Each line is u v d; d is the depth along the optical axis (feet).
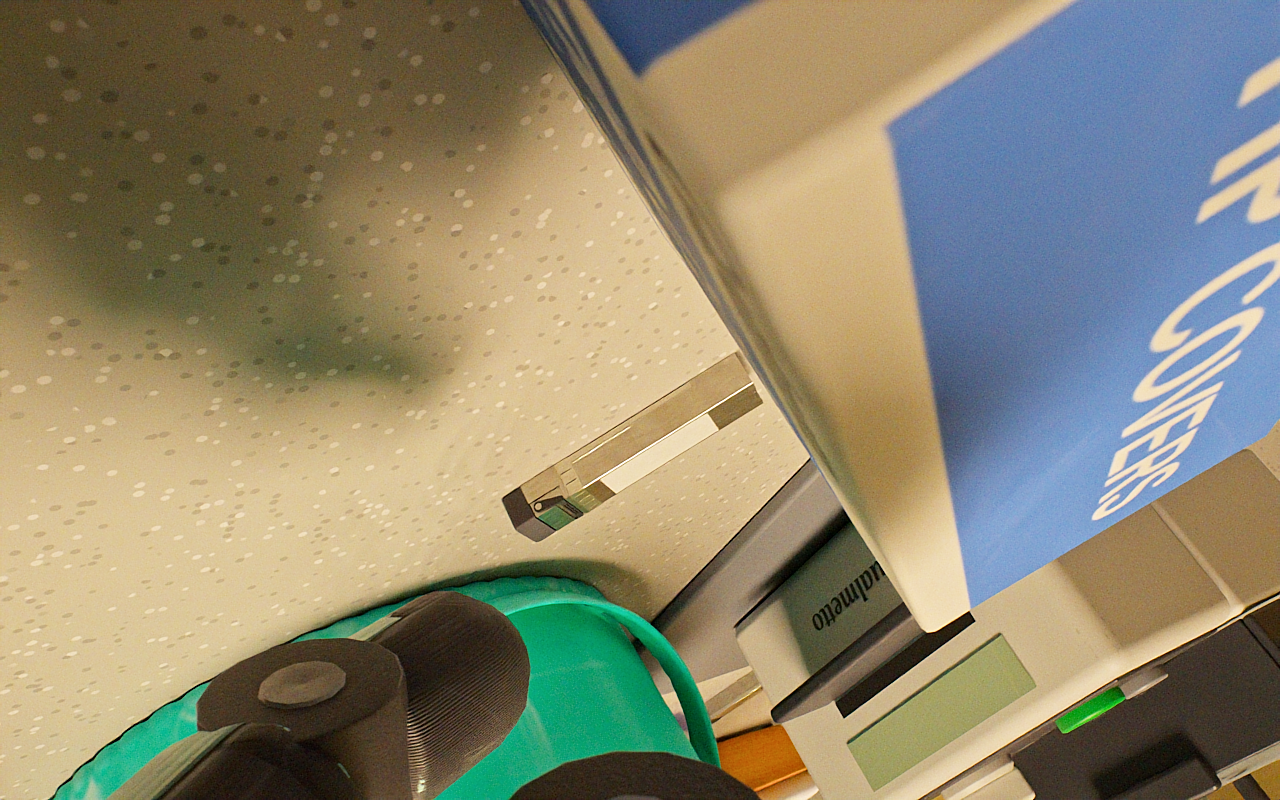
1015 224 0.166
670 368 0.729
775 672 1.264
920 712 1.107
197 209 0.427
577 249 0.568
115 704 0.743
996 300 0.188
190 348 0.490
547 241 0.550
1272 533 1.278
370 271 0.504
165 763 0.373
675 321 0.680
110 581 0.615
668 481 0.893
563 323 0.620
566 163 0.508
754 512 1.067
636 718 0.875
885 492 0.254
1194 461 0.427
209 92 0.387
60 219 0.401
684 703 1.048
